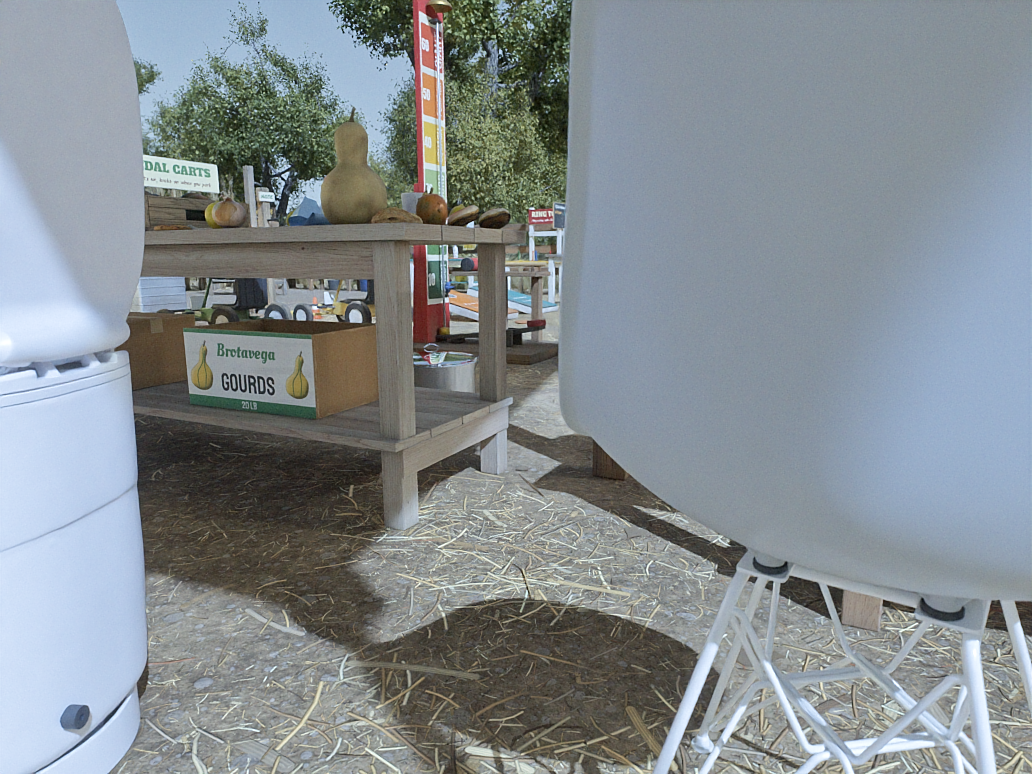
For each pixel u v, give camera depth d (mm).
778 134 346
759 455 415
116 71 822
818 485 396
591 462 2100
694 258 409
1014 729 910
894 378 357
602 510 1702
